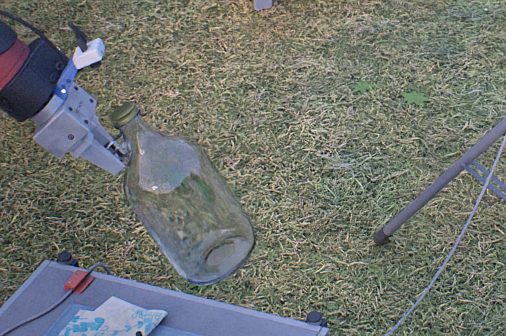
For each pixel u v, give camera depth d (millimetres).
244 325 1969
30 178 3362
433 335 2839
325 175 3368
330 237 3126
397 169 3390
